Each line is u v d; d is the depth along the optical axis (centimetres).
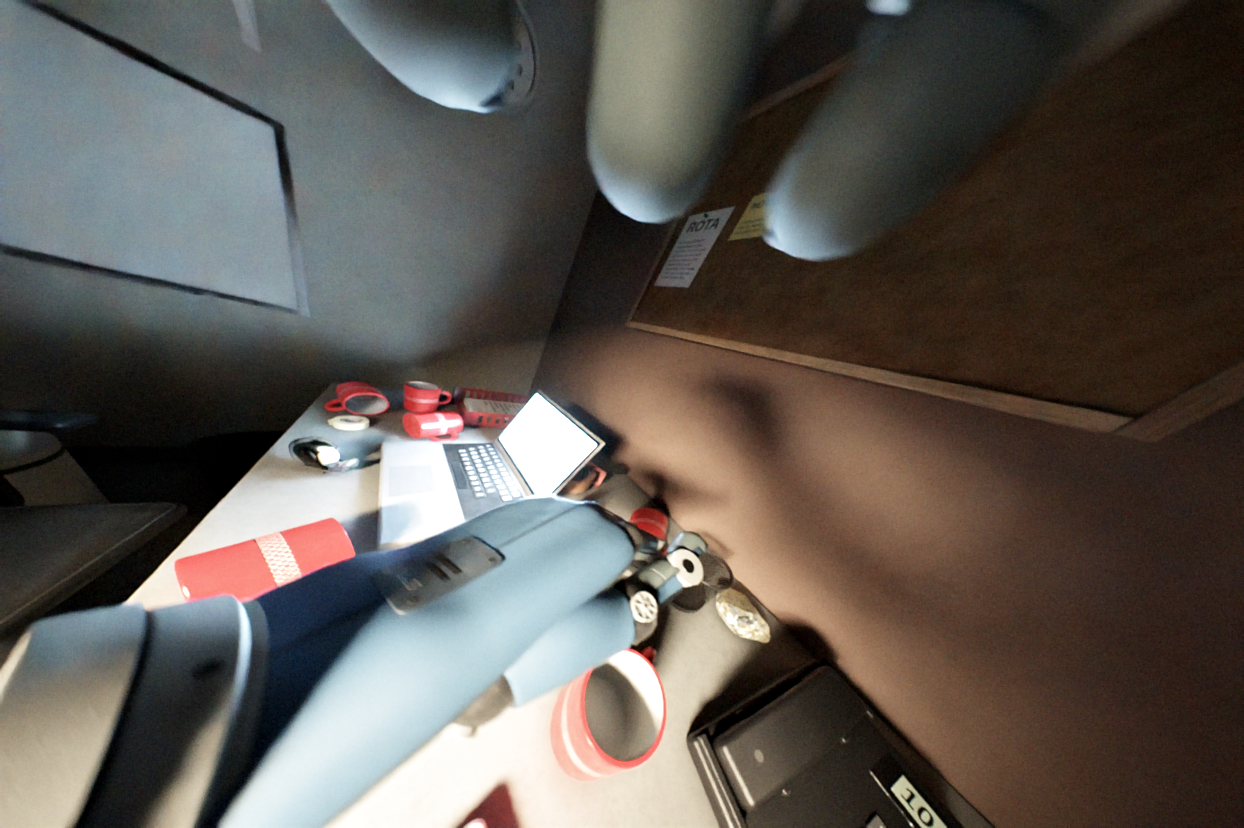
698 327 60.0
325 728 6.3
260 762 5.7
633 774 22.7
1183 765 21.3
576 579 12.0
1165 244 22.6
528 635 9.8
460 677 8.1
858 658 36.5
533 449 56.3
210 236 70.0
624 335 83.9
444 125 77.1
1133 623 23.1
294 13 57.9
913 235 34.4
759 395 49.6
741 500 50.9
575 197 103.1
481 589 10.5
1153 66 23.5
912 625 32.9
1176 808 21.4
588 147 95.5
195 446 82.9
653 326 70.6
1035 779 26.1
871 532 36.4
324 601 8.9
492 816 18.7
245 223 71.2
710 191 60.1
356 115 69.4
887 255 36.2
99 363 75.0
